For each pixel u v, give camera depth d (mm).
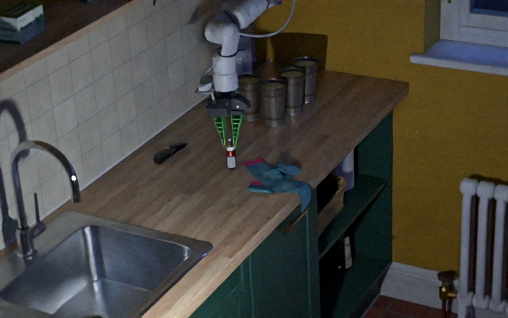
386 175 4297
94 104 3483
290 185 3447
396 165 4287
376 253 4470
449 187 4221
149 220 3309
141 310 2895
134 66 3642
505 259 4149
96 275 3353
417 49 4047
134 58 3634
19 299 3086
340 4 4114
